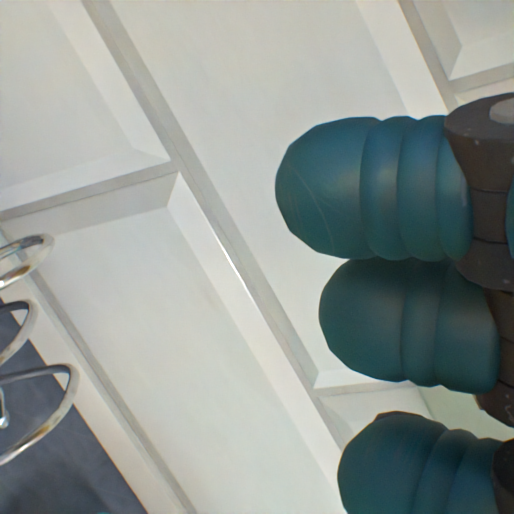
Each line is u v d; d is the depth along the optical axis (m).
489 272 0.081
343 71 0.335
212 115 0.367
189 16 0.348
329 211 0.083
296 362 0.426
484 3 0.302
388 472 0.095
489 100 0.084
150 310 0.439
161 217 0.406
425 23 0.318
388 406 0.414
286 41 0.338
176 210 0.402
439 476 0.094
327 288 0.097
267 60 0.345
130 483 0.513
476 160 0.077
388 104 0.335
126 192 0.411
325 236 0.084
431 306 0.092
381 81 0.331
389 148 0.082
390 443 0.097
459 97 0.326
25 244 0.365
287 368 0.429
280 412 0.441
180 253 0.413
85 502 0.492
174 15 0.350
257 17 0.337
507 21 0.303
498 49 0.311
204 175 0.386
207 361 0.442
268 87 0.351
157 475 0.508
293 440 0.447
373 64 0.329
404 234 0.082
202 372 0.447
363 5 0.320
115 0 0.357
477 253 0.081
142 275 0.429
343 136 0.084
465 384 0.093
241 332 0.424
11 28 0.385
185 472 0.494
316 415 0.438
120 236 0.422
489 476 0.093
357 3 0.320
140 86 0.379
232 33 0.345
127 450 0.502
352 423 0.426
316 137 0.085
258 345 0.425
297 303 0.401
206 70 0.358
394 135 0.082
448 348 0.091
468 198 0.079
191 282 0.419
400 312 0.093
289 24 0.334
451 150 0.080
